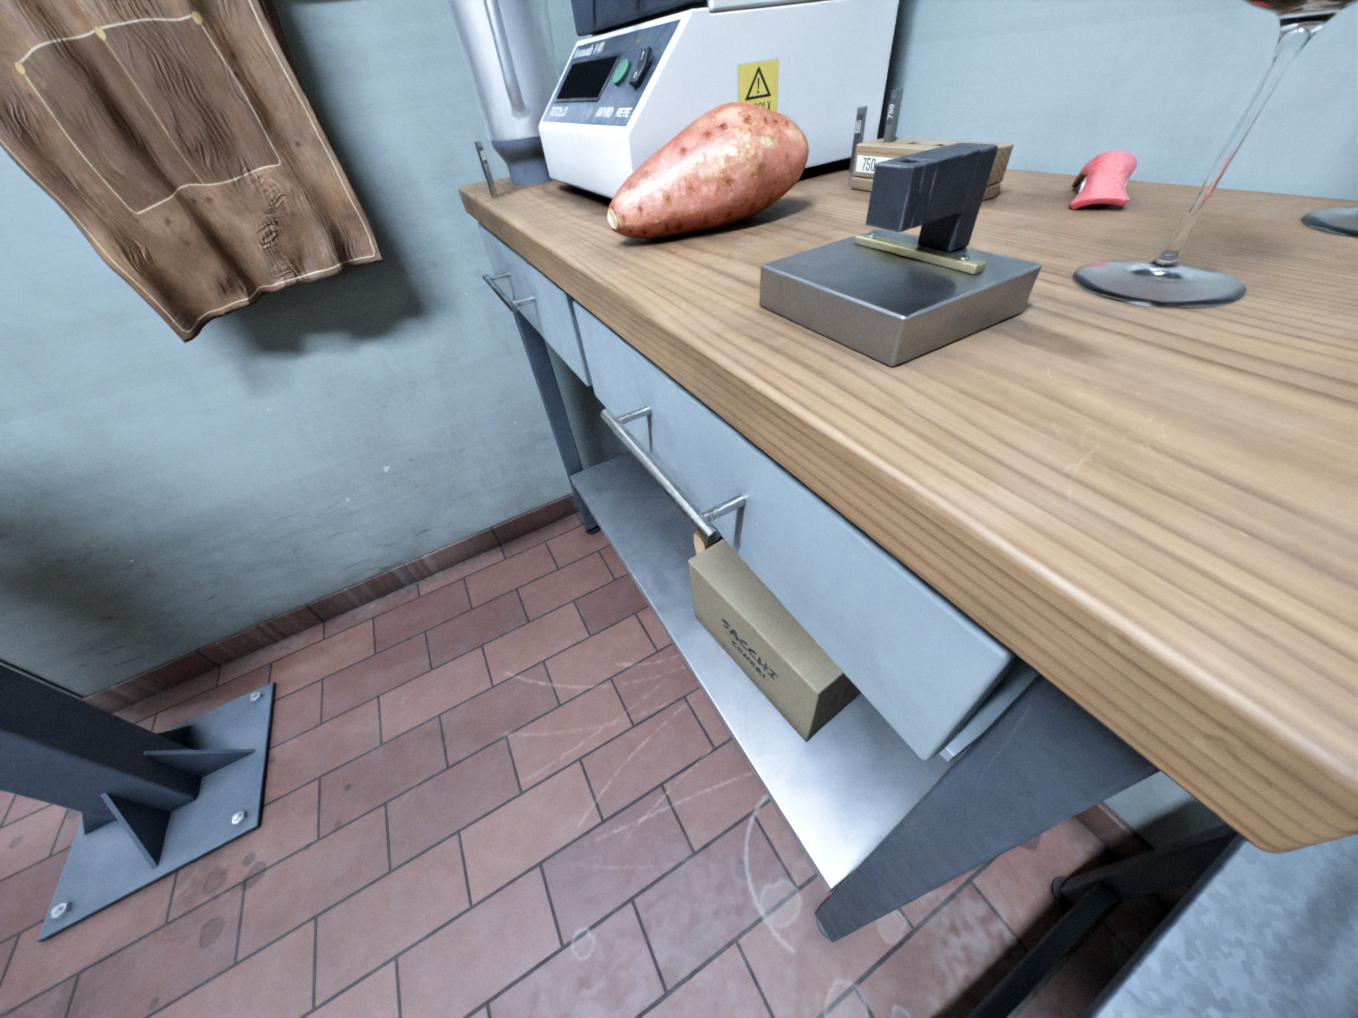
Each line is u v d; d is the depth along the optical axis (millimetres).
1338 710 105
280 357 899
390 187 836
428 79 782
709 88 461
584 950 736
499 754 965
